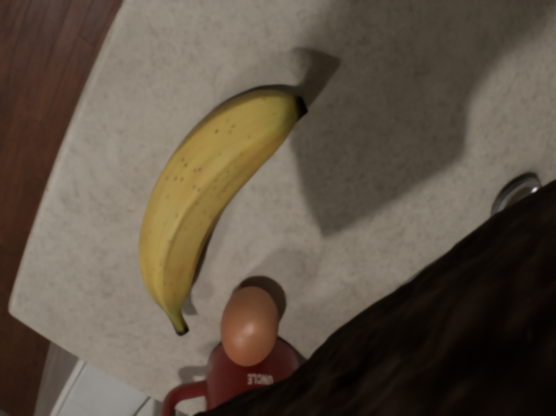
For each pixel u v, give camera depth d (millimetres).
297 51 242
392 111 265
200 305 339
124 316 341
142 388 393
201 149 235
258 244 311
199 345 363
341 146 275
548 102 266
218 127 231
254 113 229
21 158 1285
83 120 252
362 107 262
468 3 231
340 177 287
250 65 245
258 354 305
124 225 295
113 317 341
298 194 292
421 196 299
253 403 52
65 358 595
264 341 301
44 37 1098
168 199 247
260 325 297
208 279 325
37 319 339
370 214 304
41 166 1307
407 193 297
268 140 233
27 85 1163
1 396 1979
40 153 1283
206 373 361
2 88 1155
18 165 1296
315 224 305
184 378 386
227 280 327
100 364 372
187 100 252
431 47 244
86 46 1129
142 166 272
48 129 1244
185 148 238
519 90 261
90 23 1098
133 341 357
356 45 242
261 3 227
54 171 270
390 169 286
